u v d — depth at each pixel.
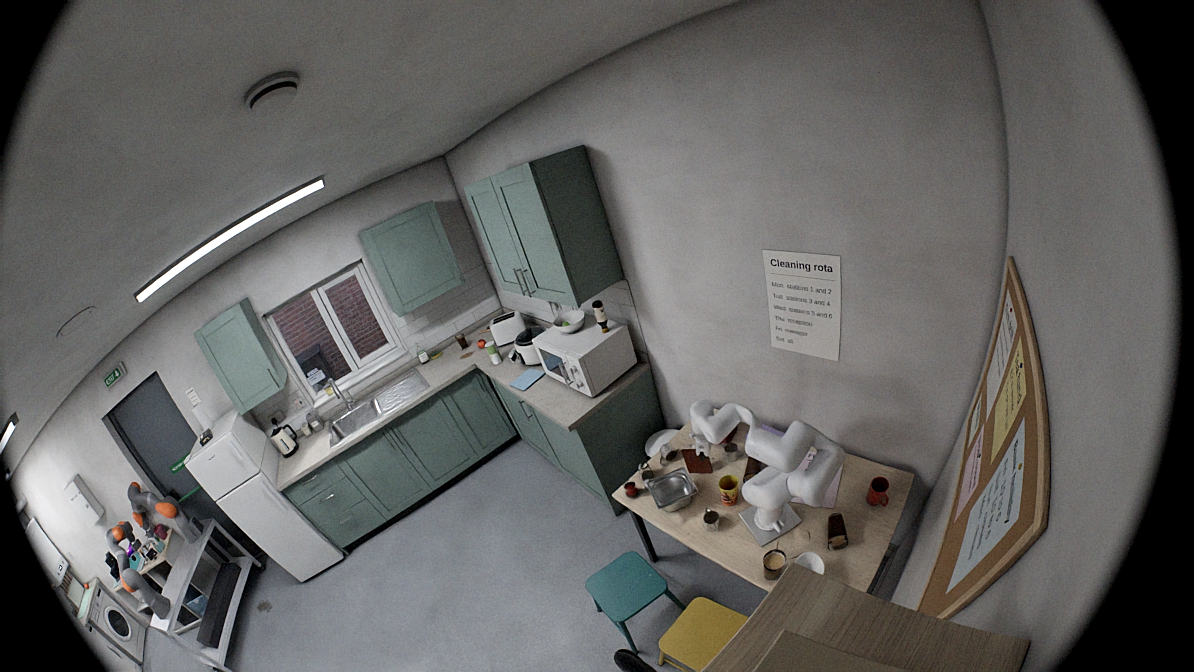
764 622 0.218
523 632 1.563
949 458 0.841
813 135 0.905
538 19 0.722
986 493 0.332
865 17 0.579
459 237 3.209
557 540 2.158
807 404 1.383
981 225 0.588
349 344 2.840
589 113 1.556
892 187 0.782
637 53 1.204
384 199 2.746
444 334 3.239
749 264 1.332
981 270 0.630
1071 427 0.126
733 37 0.912
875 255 0.917
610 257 1.879
